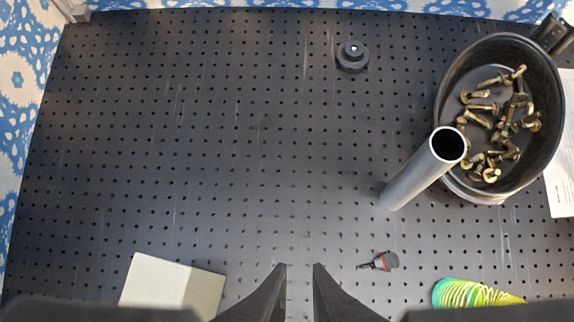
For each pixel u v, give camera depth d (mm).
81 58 714
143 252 599
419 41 715
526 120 618
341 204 629
